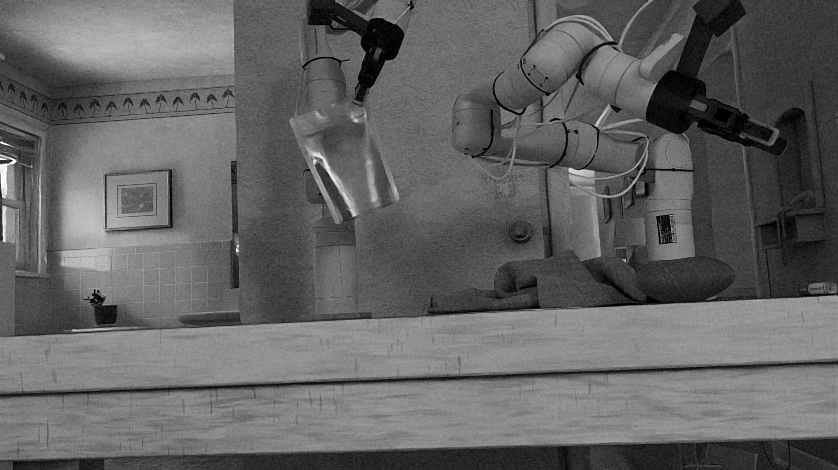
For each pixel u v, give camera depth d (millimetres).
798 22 2708
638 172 1494
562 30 1033
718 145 5111
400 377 381
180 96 5010
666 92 930
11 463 2549
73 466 3829
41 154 4897
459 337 379
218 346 395
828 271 2588
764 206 3120
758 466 3046
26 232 4794
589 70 994
